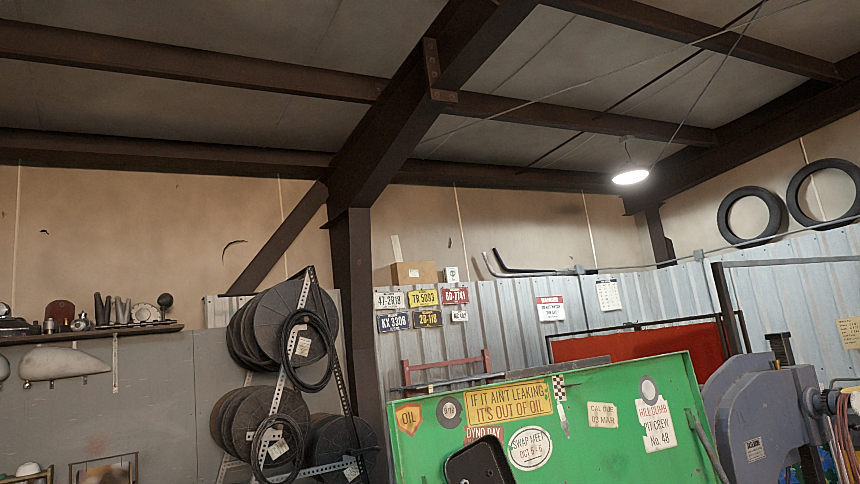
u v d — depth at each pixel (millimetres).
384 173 3865
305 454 3367
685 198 6302
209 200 4411
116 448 3545
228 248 4392
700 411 1405
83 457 3450
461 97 4231
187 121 3965
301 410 3198
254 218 4554
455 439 1065
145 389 3704
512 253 5807
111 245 3989
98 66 2961
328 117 4248
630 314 6229
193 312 4160
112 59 3042
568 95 4581
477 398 1116
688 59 4057
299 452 3008
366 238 4265
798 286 5135
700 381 3607
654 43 4045
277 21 3136
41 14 2835
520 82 4247
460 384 4961
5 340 3212
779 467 1545
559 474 1154
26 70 3190
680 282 6207
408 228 5255
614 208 6785
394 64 3747
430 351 4892
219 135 4247
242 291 4292
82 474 3410
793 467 2960
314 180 4916
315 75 3647
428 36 3193
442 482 1025
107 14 2895
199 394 3856
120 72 3043
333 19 3210
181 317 4112
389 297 4789
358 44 3469
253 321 3191
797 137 5181
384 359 4660
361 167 4206
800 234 5258
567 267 6154
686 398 1410
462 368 5009
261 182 4668
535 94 4489
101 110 3665
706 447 1342
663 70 4426
